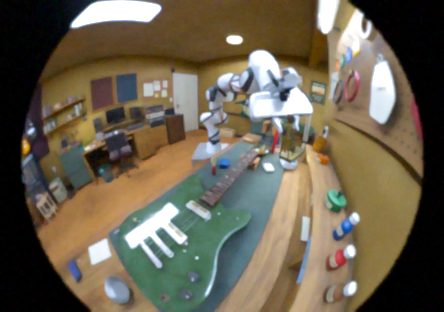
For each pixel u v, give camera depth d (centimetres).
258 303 12.5
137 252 18.5
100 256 14.3
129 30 64.9
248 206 40.5
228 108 352.9
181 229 25.8
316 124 228.9
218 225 29.4
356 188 20.0
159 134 275.1
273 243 28.0
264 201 42.5
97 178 159.1
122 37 72.8
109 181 156.0
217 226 29.1
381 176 9.8
